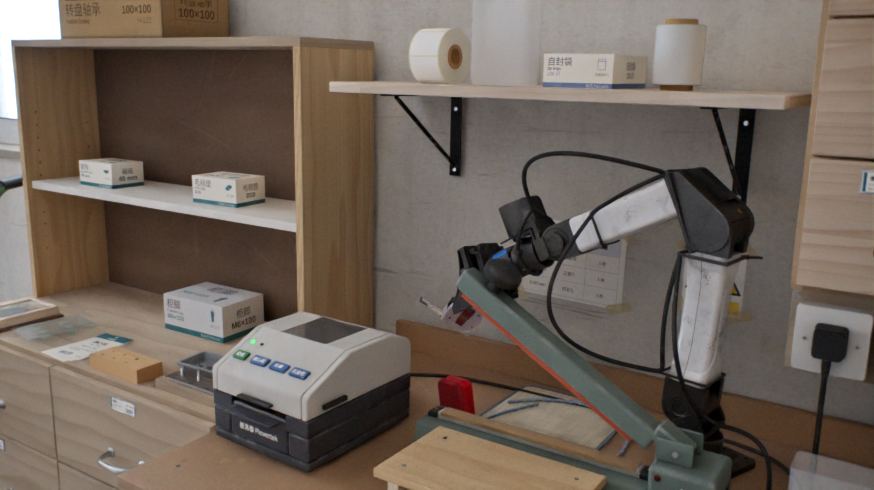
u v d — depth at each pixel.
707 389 1.131
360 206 1.663
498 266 1.121
